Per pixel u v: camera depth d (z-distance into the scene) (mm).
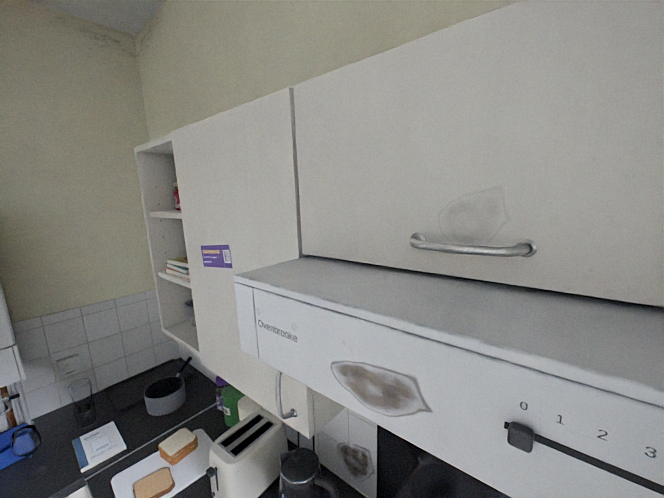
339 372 351
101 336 1639
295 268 492
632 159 271
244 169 651
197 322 947
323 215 525
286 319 399
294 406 681
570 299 318
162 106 1549
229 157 679
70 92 1450
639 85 261
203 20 1193
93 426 1398
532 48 303
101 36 1516
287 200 578
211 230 789
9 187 1331
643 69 258
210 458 1006
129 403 1543
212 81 1224
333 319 342
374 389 320
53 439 1329
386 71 406
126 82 1614
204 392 1612
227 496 968
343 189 487
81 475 1150
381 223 452
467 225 373
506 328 258
